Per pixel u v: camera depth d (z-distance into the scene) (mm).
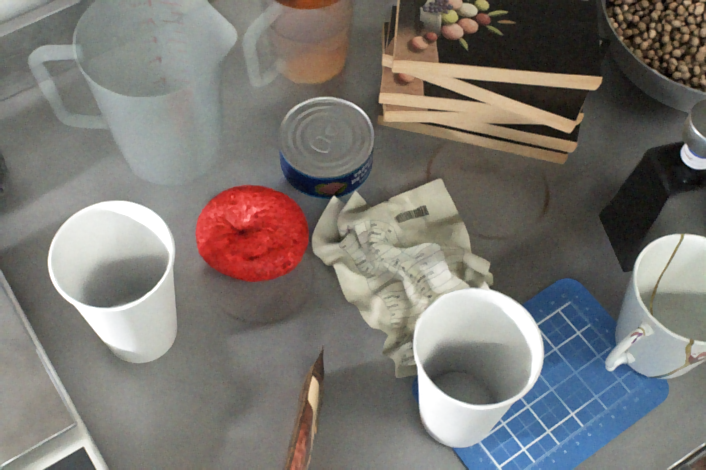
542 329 873
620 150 964
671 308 876
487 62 880
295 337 867
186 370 851
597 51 892
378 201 932
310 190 921
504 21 909
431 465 818
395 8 958
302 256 884
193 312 876
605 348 866
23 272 890
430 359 801
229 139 960
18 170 939
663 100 938
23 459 763
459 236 899
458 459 821
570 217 928
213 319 873
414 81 912
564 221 926
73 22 947
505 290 892
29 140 954
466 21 907
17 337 794
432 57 881
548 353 862
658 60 944
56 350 857
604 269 904
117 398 838
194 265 897
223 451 820
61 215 917
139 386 844
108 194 929
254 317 875
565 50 891
